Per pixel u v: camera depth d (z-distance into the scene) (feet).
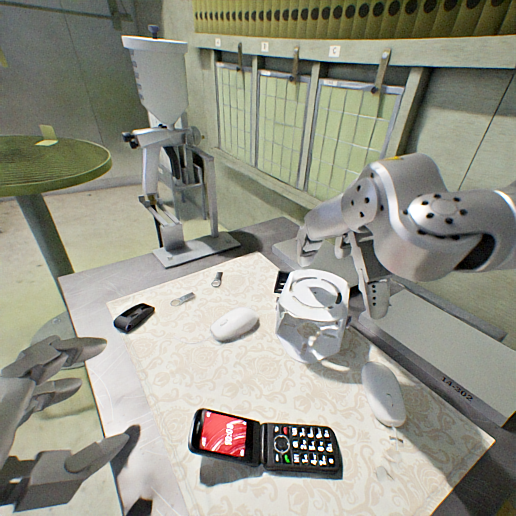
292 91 4.833
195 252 2.249
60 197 9.688
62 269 4.528
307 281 1.582
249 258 2.239
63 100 8.915
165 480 1.117
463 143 3.348
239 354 1.530
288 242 2.336
